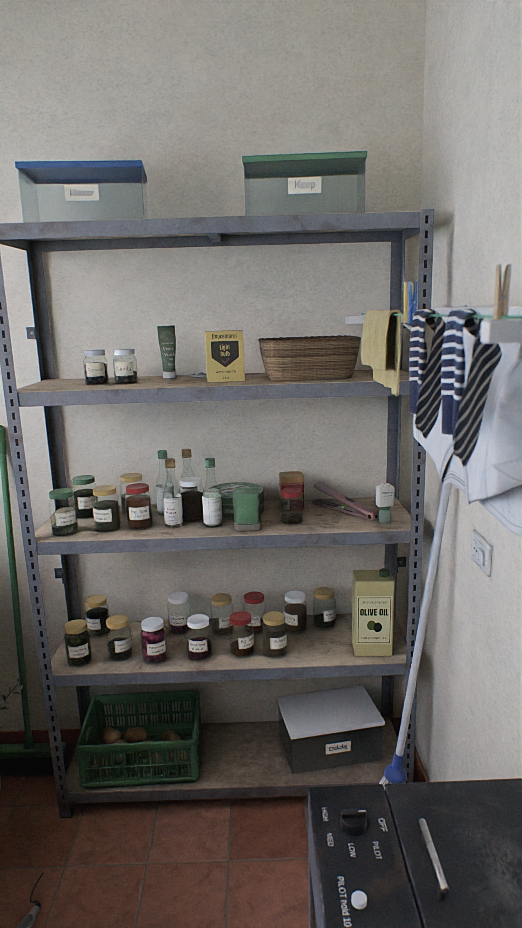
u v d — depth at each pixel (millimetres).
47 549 1894
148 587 2333
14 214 2007
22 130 1947
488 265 1467
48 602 2341
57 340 2107
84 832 2074
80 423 2177
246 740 2350
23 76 1909
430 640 2076
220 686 2441
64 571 2273
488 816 1157
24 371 2130
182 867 1930
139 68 1910
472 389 817
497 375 1003
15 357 2118
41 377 2090
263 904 1801
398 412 2164
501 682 1468
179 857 1967
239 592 2344
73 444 2195
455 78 1645
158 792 2116
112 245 2016
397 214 1677
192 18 1879
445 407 898
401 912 976
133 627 2292
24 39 1884
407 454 2225
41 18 1871
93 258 2044
